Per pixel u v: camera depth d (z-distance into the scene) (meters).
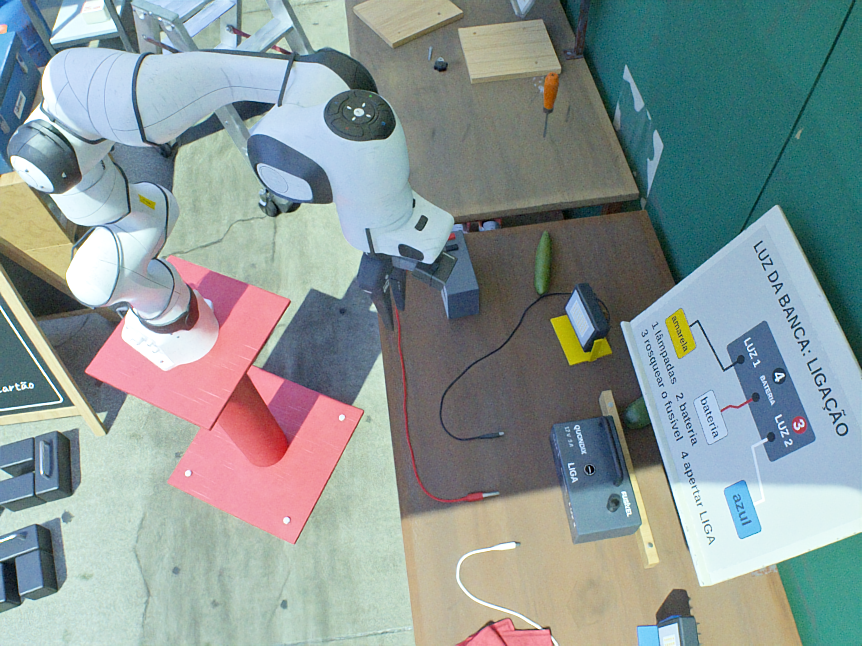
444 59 1.839
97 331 2.340
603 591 1.120
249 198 2.623
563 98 1.738
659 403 1.102
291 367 2.231
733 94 1.118
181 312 1.355
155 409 2.174
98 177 1.026
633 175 1.672
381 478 2.024
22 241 2.122
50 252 2.188
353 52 1.874
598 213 2.020
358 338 2.276
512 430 1.278
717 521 0.966
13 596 1.835
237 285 1.558
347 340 2.274
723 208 1.223
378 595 1.850
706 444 1.006
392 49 1.873
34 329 1.797
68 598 1.870
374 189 0.702
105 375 1.452
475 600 1.121
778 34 0.952
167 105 0.781
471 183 1.599
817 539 0.825
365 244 0.782
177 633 1.814
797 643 1.056
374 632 1.805
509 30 1.866
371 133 0.659
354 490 2.008
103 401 2.197
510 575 1.142
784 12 0.926
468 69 1.798
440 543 1.176
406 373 1.350
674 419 1.068
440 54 1.851
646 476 1.219
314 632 1.805
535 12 1.935
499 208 1.556
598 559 1.148
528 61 1.793
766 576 1.115
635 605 1.105
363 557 1.906
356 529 1.948
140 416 2.163
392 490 2.003
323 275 2.416
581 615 1.102
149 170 2.734
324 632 1.804
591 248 1.486
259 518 1.963
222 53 0.804
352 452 2.070
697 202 1.330
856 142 0.822
